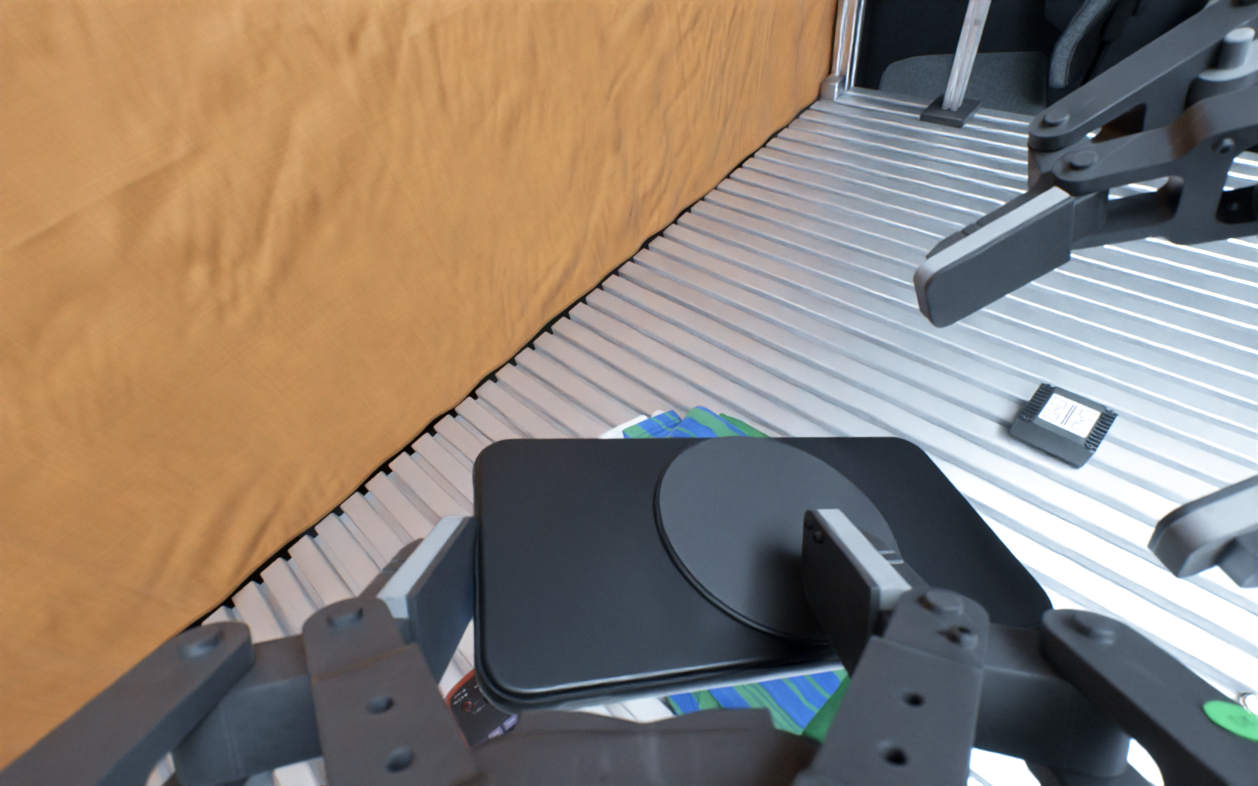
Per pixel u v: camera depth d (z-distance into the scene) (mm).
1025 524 436
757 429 535
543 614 114
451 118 478
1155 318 529
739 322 625
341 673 66
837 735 55
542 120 541
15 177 310
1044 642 80
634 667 109
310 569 531
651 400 580
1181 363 496
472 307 583
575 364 632
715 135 744
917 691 60
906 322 581
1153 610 386
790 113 852
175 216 371
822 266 656
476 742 378
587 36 533
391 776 51
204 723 77
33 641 423
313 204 426
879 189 730
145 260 370
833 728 56
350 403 531
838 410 531
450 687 441
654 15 584
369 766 53
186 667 75
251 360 448
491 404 620
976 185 703
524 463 146
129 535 441
